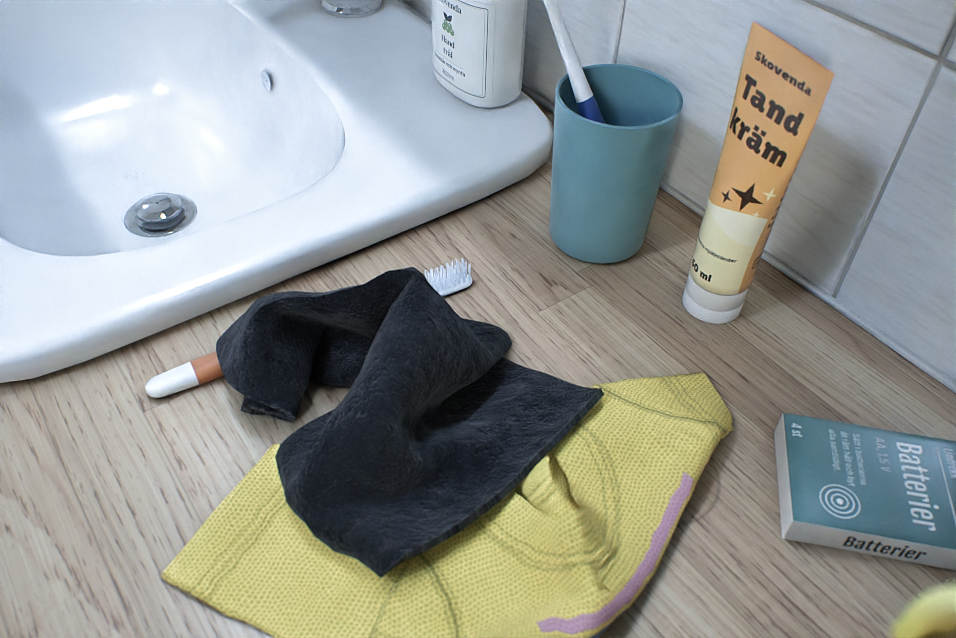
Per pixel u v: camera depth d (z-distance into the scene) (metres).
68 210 0.715
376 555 0.338
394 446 0.360
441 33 0.574
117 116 0.811
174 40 0.804
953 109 0.381
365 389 0.364
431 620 0.333
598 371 0.440
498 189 0.546
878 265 0.448
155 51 0.815
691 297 0.467
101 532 0.365
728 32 0.469
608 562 0.340
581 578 0.326
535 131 0.568
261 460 0.390
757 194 0.404
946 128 0.387
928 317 0.435
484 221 0.531
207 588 0.344
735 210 0.416
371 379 0.367
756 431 0.414
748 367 0.445
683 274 0.498
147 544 0.362
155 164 0.769
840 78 0.422
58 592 0.345
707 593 0.351
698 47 0.491
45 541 0.362
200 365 0.423
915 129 0.400
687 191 0.547
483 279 0.491
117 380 0.428
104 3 0.783
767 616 0.344
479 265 0.500
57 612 0.339
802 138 0.376
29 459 0.392
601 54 0.563
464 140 0.558
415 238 0.517
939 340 0.435
